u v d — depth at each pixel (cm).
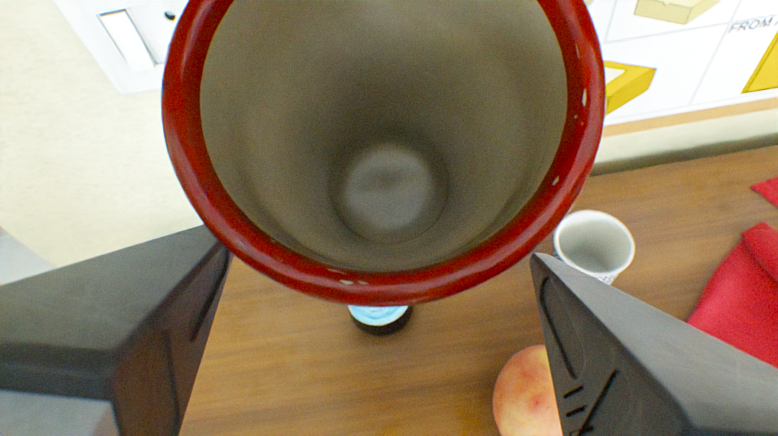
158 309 6.8
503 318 42.7
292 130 13.7
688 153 52.2
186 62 8.8
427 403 39.4
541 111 10.2
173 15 32.8
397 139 19.0
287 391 41.4
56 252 53.0
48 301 6.5
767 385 6.8
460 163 15.7
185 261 8.5
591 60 8.4
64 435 5.1
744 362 7.4
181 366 7.9
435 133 16.7
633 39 37.6
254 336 44.6
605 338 7.9
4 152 40.6
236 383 42.3
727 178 47.9
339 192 19.1
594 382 8.1
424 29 12.6
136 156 42.9
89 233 51.0
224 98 10.2
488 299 43.9
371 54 13.6
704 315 39.8
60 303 6.5
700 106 44.7
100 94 37.2
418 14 12.2
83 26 31.8
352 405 40.1
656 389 6.5
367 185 19.4
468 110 13.9
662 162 53.0
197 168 8.4
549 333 10.1
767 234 42.3
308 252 9.5
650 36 37.5
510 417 32.0
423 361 41.4
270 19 10.7
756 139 51.7
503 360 40.6
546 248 46.0
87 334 5.9
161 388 7.3
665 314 9.0
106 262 8.0
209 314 9.3
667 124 46.3
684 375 6.8
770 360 37.7
